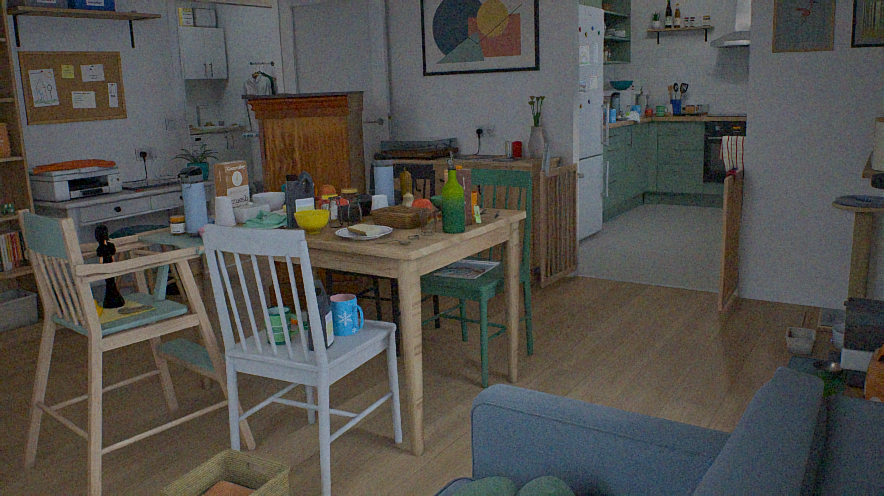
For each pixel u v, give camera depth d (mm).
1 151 3618
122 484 2337
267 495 1951
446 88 4951
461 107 4915
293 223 2735
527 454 1483
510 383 3050
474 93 4836
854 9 3488
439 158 4735
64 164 3805
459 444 2541
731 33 6750
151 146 4660
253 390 3073
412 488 2268
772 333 3505
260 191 8635
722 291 3700
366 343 2314
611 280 4576
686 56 7315
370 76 5152
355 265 2456
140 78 4544
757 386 2907
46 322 2367
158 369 2792
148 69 4586
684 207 7099
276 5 5507
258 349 2239
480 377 3127
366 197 3127
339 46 5245
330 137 3881
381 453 2498
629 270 4803
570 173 4466
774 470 823
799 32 3656
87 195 3863
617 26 7227
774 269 3979
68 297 2216
